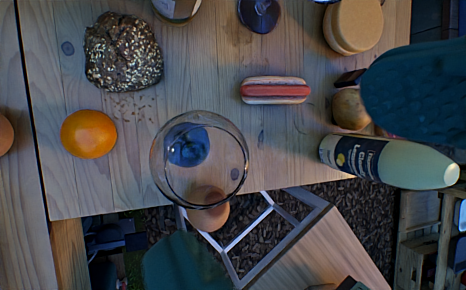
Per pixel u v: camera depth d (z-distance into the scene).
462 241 1.570
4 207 0.348
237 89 0.429
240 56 0.423
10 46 0.326
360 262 0.591
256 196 1.475
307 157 0.490
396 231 1.883
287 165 0.479
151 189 0.407
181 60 0.395
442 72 0.055
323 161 0.479
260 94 0.405
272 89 0.409
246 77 0.431
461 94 0.057
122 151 0.386
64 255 0.428
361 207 1.741
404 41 0.527
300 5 0.444
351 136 0.424
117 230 1.196
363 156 0.377
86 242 1.222
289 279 0.533
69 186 0.369
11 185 0.347
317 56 0.468
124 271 1.229
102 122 0.350
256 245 1.518
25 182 0.352
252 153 0.453
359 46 0.432
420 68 0.061
